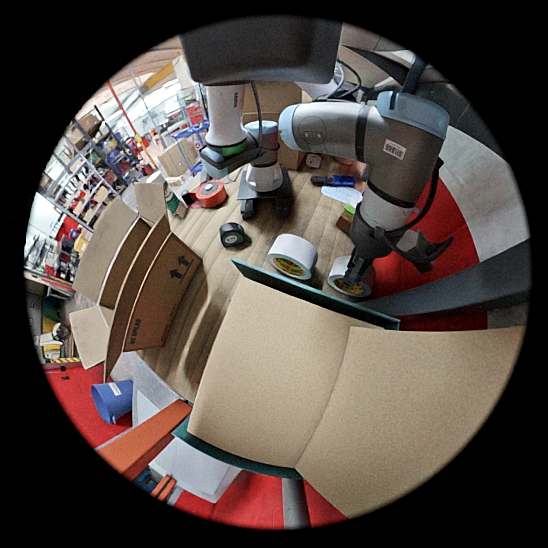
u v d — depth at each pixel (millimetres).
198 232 402
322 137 85
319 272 364
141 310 195
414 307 124
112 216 179
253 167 331
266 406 115
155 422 123
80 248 981
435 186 58
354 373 110
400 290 207
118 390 462
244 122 325
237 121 147
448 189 89
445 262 107
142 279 178
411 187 67
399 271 226
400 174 65
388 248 136
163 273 241
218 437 90
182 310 323
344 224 385
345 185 489
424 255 105
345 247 391
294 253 259
